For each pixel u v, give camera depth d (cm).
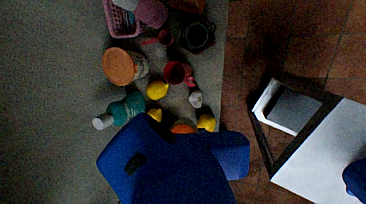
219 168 12.7
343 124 43.3
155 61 57.6
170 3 45.4
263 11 102.5
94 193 56.2
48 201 41.3
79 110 47.3
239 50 115.0
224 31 47.3
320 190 52.1
